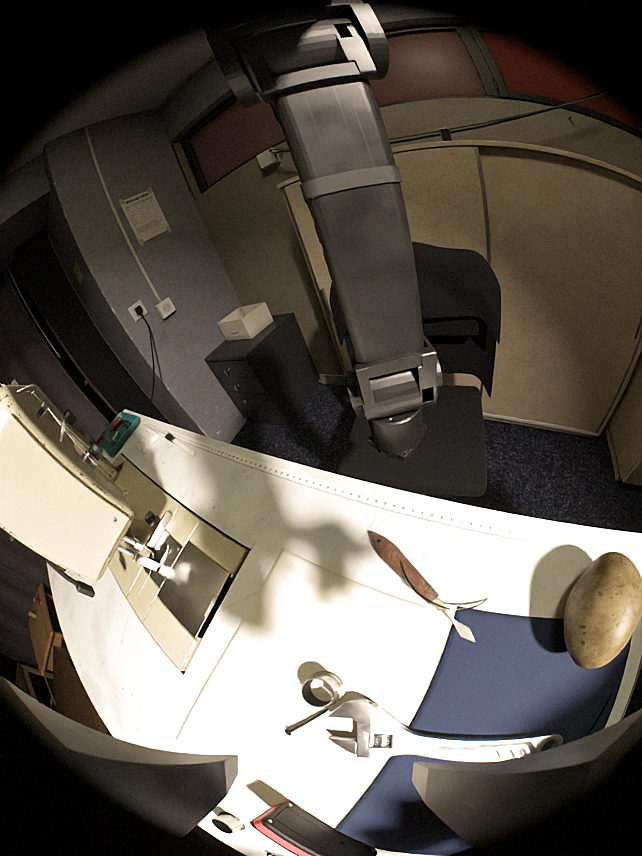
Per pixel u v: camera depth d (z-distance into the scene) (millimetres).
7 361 518
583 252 449
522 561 180
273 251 1120
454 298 548
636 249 299
